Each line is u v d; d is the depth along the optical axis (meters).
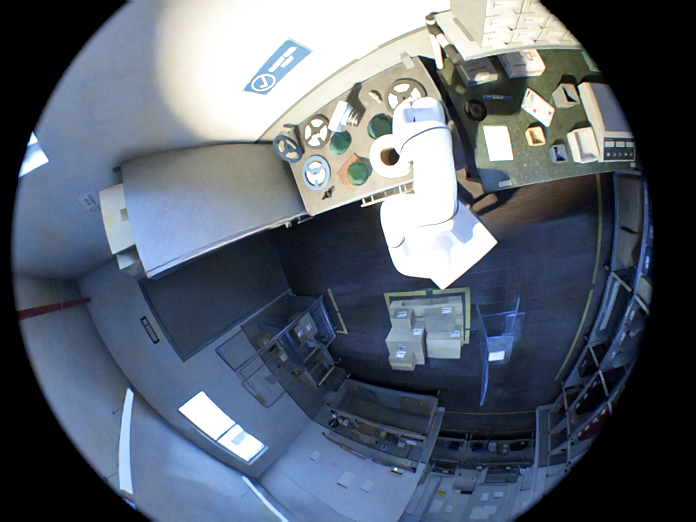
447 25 0.196
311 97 0.643
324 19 0.239
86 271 0.777
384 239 1.858
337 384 3.034
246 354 2.307
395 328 1.798
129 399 0.570
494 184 0.542
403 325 1.726
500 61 0.278
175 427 1.134
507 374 1.389
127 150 0.336
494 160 0.506
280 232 2.748
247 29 0.206
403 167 0.577
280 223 1.002
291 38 0.286
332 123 0.635
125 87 0.141
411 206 0.352
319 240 2.362
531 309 1.109
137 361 1.119
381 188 0.755
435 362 2.009
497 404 1.544
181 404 1.351
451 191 0.250
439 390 2.072
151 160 0.447
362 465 1.691
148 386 1.113
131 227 0.397
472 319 1.555
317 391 3.182
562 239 0.781
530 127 0.345
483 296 1.422
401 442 1.718
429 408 2.074
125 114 0.212
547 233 0.877
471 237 0.596
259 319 2.604
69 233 0.311
